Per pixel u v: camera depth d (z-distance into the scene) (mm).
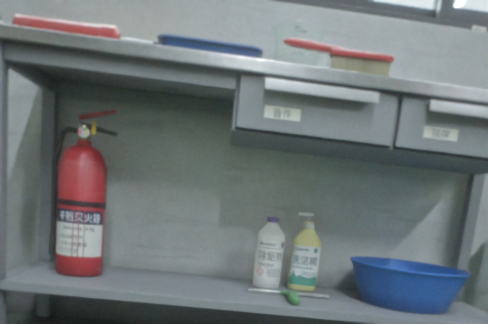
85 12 1531
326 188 1686
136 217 1663
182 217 1673
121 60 1171
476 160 1282
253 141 1400
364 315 1327
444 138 1248
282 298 1418
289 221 1699
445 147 1253
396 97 1221
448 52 1625
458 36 1617
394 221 1723
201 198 1664
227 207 1676
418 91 1203
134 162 1627
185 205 1665
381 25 1595
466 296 1795
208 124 1619
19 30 1119
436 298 1392
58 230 1388
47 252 1600
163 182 1646
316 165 1668
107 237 1669
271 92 1200
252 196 1674
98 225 1403
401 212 1719
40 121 1584
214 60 1159
